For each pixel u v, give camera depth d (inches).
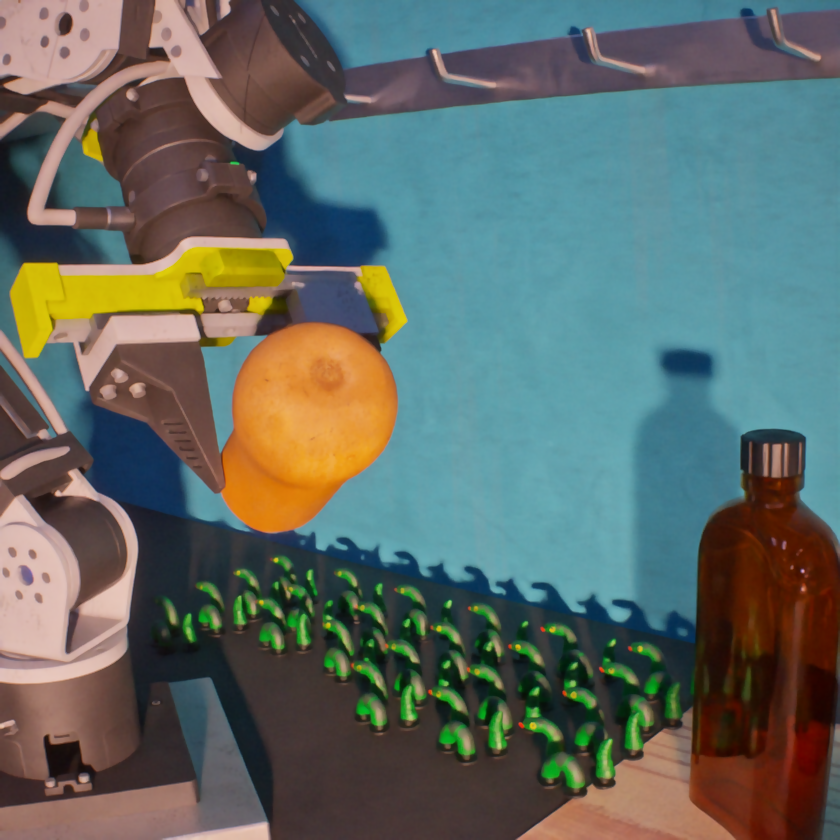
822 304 27.95
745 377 29.85
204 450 17.63
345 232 38.97
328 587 38.41
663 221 30.67
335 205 39.06
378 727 27.52
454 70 34.32
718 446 30.79
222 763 25.10
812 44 26.52
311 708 29.08
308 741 27.21
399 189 36.96
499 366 35.51
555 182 32.83
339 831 22.99
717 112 28.89
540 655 29.48
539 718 25.24
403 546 39.82
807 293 28.18
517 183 33.75
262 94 19.07
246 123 19.49
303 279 20.02
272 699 29.70
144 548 43.65
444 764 25.75
